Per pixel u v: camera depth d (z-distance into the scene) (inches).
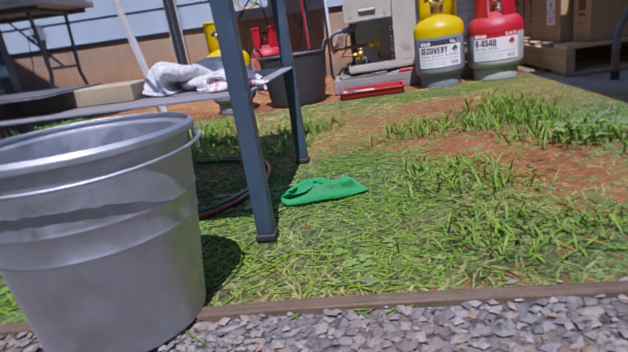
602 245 26.31
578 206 31.43
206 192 46.25
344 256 29.31
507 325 20.97
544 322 21.09
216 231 36.43
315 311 24.02
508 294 22.73
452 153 46.98
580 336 19.71
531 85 76.44
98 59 153.13
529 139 46.40
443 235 30.09
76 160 18.34
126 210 20.20
